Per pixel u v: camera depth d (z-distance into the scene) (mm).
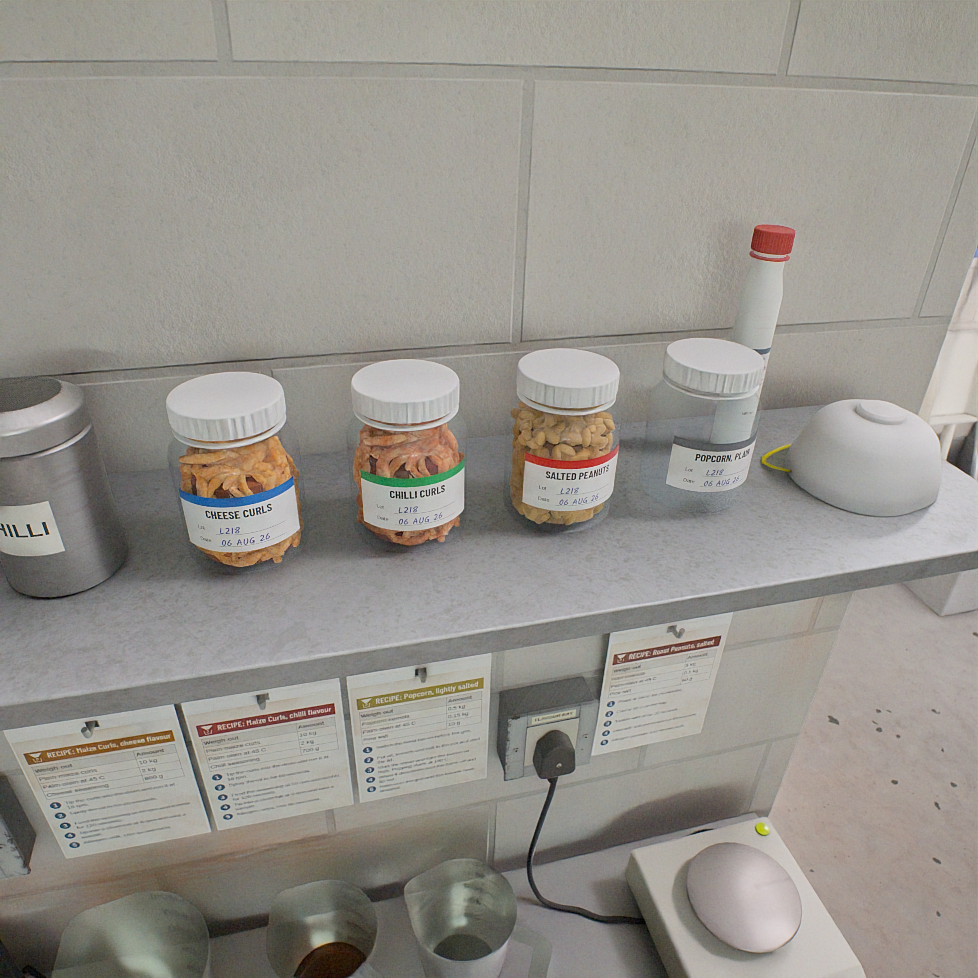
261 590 463
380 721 772
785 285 646
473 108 508
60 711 390
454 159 523
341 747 777
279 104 477
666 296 622
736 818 1050
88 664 404
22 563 433
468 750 833
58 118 449
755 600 487
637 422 680
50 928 845
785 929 823
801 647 927
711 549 514
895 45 559
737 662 909
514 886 957
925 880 1883
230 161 487
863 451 549
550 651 812
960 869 1910
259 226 513
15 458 399
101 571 458
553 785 836
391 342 582
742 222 604
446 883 854
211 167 486
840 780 2145
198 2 437
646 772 983
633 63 519
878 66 564
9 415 394
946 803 2082
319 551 499
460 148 520
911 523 549
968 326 2651
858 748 2245
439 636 433
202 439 425
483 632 439
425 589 469
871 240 644
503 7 480
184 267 514
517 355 616
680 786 1023
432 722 793
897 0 541
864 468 549
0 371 517
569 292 598
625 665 825
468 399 625
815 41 542
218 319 538
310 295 547
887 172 614
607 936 905
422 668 749
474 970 758
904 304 690
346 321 564
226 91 465
